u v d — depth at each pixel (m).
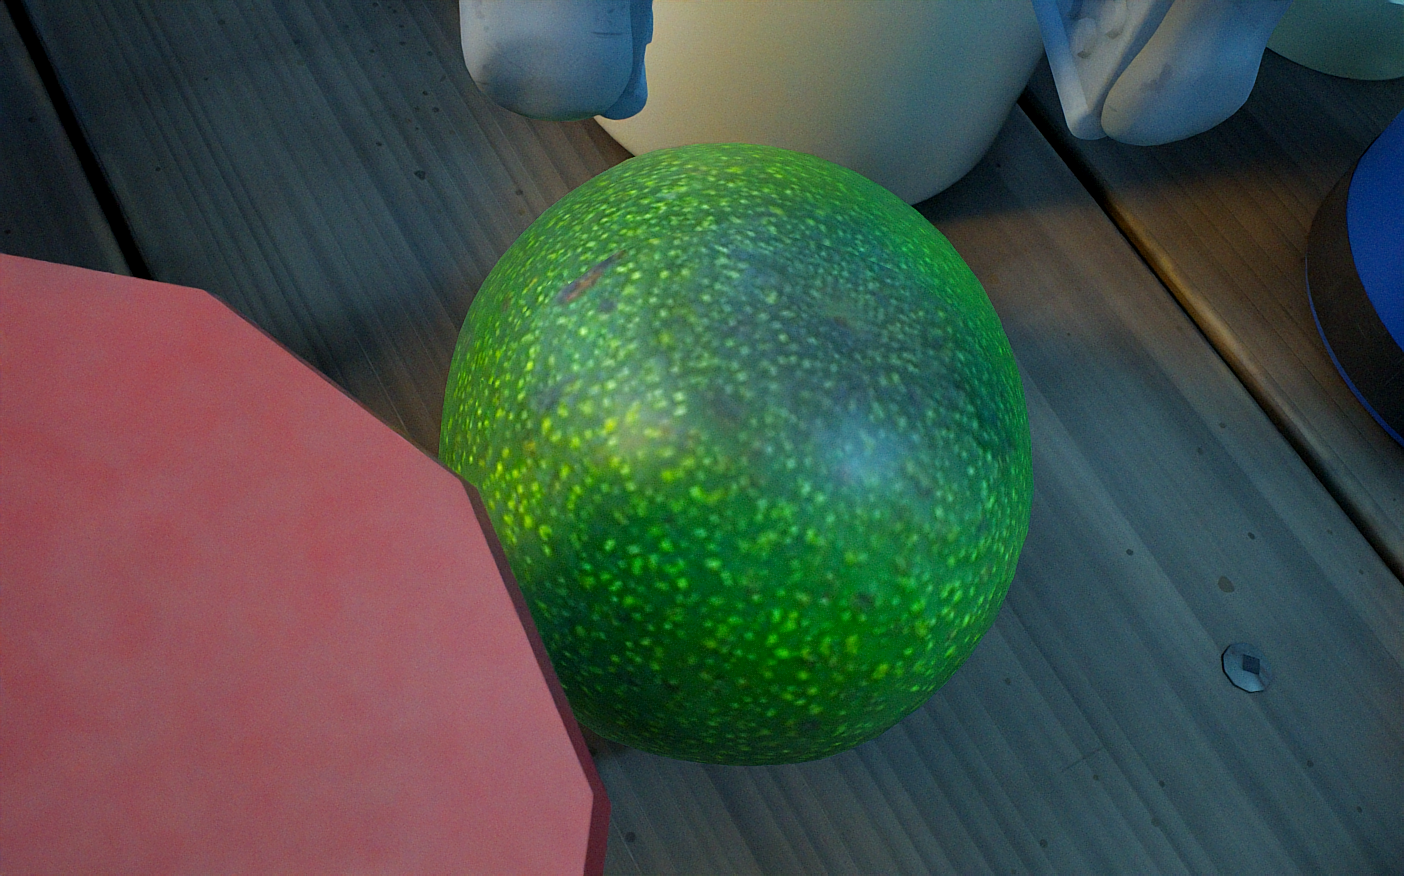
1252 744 0.208
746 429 0.126
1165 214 0.258
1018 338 0.238
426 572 0.077
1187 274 0.252
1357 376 0.239
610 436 0.128
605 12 0.100
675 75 0.219
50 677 0.071
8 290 0.081
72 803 0.068
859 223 0.143
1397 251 0.228
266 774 0.070
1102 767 0.202
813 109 0.216
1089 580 0.217
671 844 0.185
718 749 0.143
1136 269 0.251
